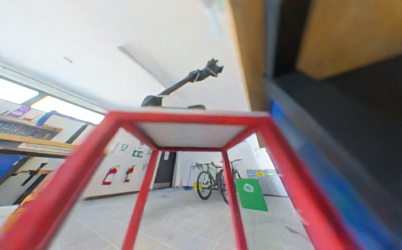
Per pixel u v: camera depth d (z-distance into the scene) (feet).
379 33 0.539
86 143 0.507
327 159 0.422
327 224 0.367
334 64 0.691
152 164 1.366
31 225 0.316
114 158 8.060
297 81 0.563
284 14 0.400
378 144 0.306
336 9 0.461
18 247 0.289
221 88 6.987
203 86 6.830
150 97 1.898
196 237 2.516
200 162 13.205
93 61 5.330
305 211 0.426
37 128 5.526
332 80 0.614
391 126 0.312
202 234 2.643
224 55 5.056
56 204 0.367
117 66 5.575
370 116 0.347
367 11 0.467
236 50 0.620
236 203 1.148
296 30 0.444
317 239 0.383
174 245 2.231
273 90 0.669
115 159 8.093
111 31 4.214
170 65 5.521
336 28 0.521
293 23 0.423
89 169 0.482
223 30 4.181
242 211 4.311
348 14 0.476
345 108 0.392
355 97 0.513
